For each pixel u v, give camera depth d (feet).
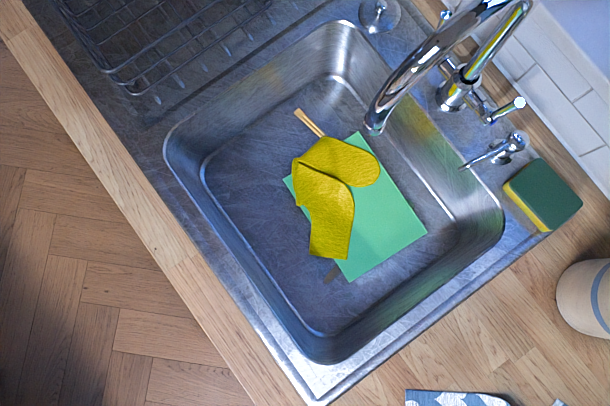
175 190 2.432
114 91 2.506
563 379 2.304
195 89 2.526
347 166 2.950
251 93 2.698
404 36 2.537
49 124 5.593
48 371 5.214
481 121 2.297
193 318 5.282
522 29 2.204
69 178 5.504
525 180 2.320
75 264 5.370
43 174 5.512
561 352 2.321
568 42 1.969
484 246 2.469
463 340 2.331
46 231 5.422
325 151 2.944
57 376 5.207
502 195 2.419
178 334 5.260
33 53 2.545
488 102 2.480
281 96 2.980
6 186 5.496
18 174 5.514
